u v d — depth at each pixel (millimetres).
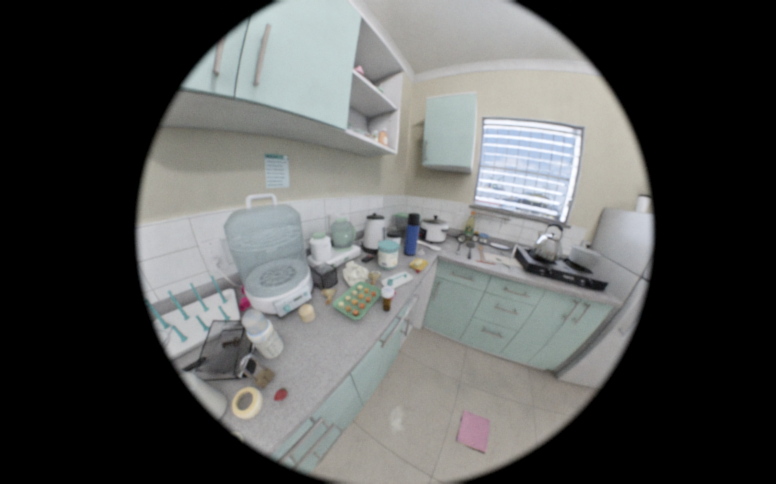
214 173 289
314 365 240
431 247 986
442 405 578
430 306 1052
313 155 611
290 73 227
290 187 558
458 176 1208
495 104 852
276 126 342
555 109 610
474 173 1125
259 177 431
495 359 840
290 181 551
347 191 871
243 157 358
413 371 816
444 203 1342
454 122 857
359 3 359
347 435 400
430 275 989
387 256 657
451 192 1281
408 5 381
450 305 953
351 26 273
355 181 909
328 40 250
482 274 785
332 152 699
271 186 479
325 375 224
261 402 131
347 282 564
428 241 1108
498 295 750
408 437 414
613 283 407
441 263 921
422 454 329
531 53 481
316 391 188
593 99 408
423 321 1130
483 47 589
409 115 1269
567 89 498
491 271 717
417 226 791
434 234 1040
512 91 740
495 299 764
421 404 594
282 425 112
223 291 337
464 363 851
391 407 575
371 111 737
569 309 503
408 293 531
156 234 161
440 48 694
